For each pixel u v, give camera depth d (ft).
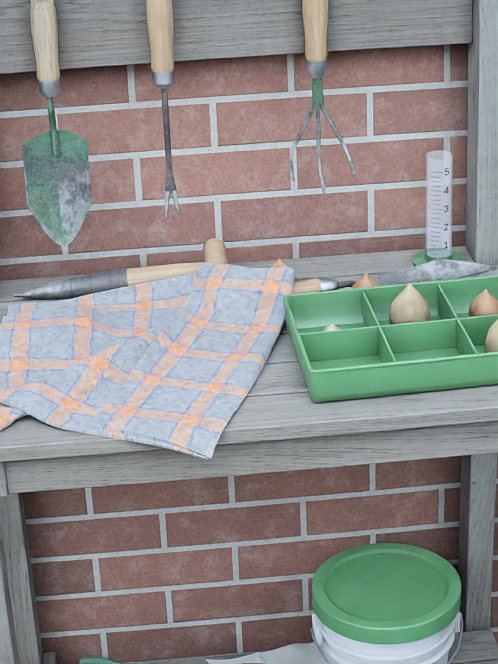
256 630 8.172
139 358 6.366
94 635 8.085
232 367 6.318
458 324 6.371
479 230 7.108
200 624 8.121
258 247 7.306
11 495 7.413
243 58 6.938
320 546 8.000
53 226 6.891
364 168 7.203
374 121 7.117
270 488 7.832
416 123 7.140
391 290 6.666
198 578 8.005
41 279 7.184
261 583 8.055
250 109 7.035
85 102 6.945
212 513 7.856
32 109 6.933
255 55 6.795
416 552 7.497
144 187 7.132
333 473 7.833
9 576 7.594
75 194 6.856
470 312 6.569
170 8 6.560
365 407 6.079
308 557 8.020
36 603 7.971
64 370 6.240
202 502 7.825
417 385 6.126
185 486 7.778
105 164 7.070
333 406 6.095
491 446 6.211
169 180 6.803
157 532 7.869
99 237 7.207
